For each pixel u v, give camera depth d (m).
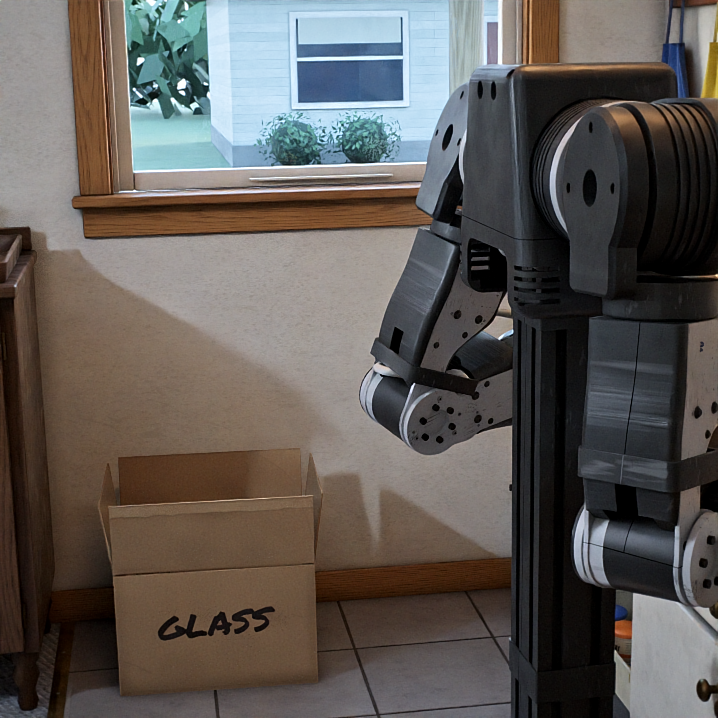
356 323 3.079
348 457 3.144
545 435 0.958
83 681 2.814
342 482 3.155
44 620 2.760
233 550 2.700
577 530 0.838
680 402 0.779
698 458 0.795
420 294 1.096
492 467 3.203
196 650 2.742
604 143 0.772
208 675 2.757
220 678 2.761
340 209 3.004
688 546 0.791
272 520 2.687
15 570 2.586
